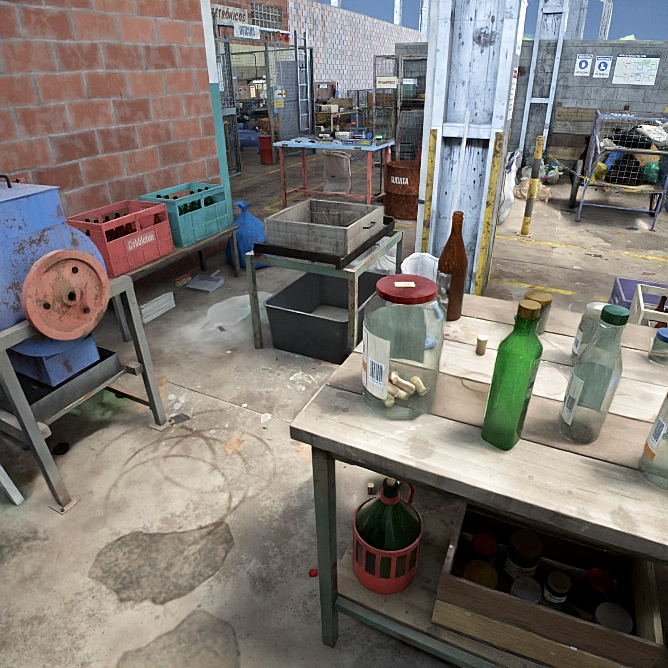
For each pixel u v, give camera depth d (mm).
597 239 4515
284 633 1312
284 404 2275
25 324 1449
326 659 1247
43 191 1466
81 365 1762
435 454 787
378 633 1308
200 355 2692
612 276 3662
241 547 1571
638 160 4901
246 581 1459
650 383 955
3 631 1296
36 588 1424
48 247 1533
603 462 757
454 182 3041
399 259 2850
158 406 2087
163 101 3316
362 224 2366
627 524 647
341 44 16825
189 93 3523
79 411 2241
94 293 1623
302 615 1360
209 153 3877
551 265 3886
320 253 2224
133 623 1334
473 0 2515
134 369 1940
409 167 5379
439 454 787
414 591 1181
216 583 1453
